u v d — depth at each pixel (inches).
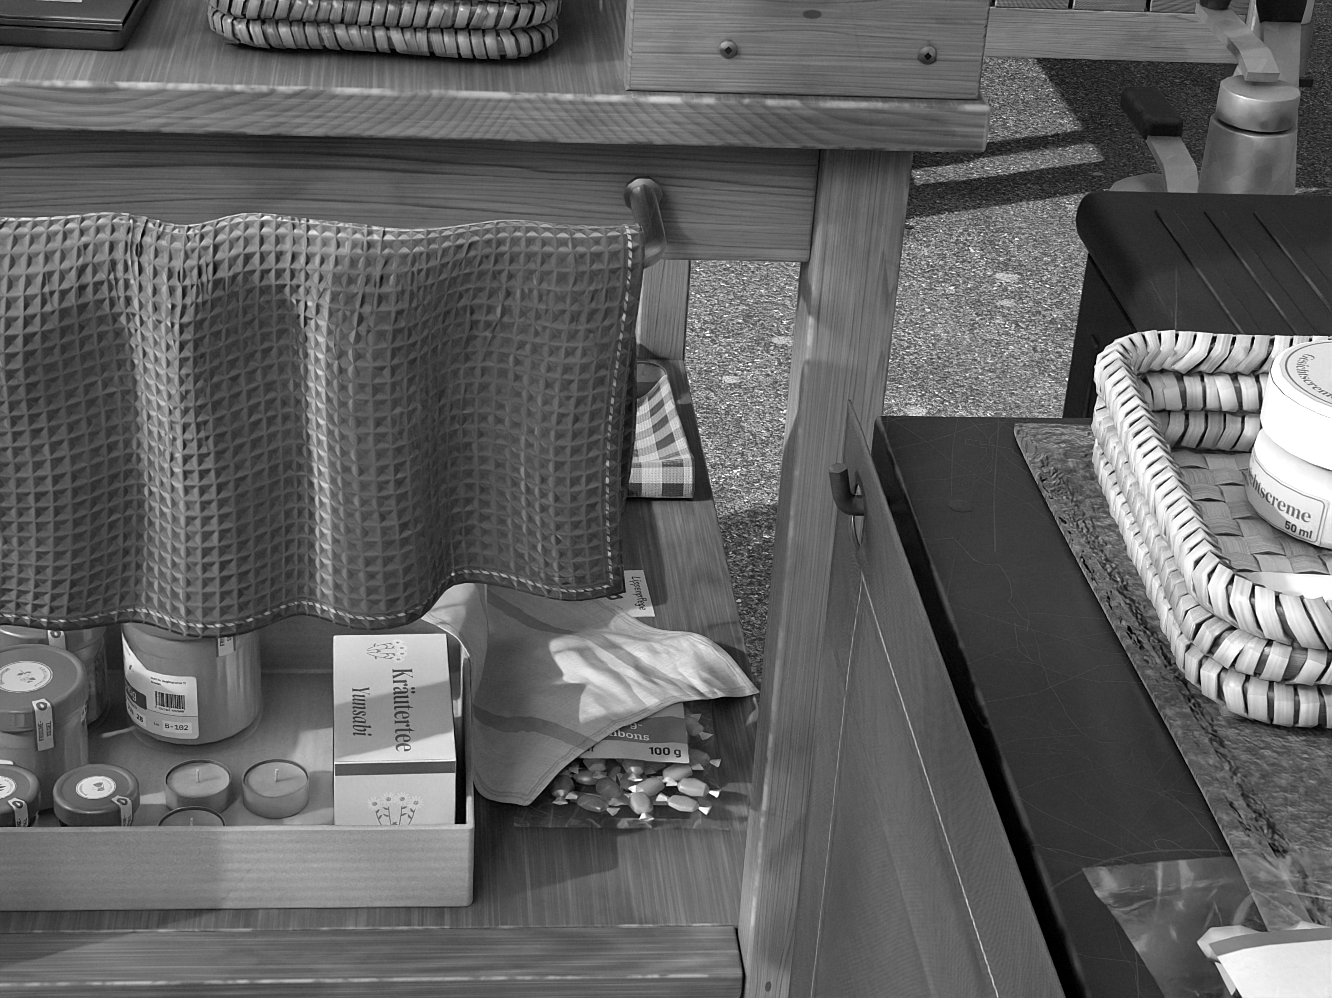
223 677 54.86
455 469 40.24
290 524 40.16
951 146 40.16
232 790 54.44
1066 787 22.76
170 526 39.47
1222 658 23.20
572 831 54.11
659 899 52.15
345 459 38.89
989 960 22.05
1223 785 22.77
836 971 29.63
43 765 52.47
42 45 39.53
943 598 25.75
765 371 103.09
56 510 38.99
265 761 54.49
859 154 41.35
